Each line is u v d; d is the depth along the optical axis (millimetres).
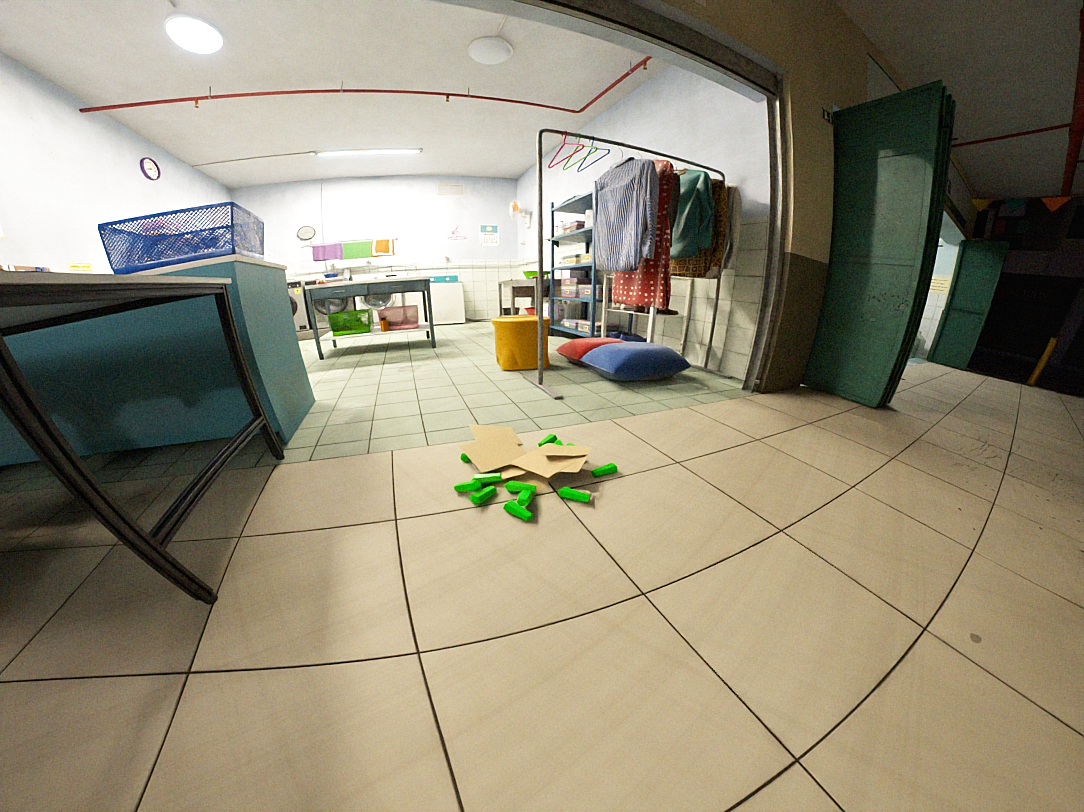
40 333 548
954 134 1200
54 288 219
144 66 730
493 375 1973
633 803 163
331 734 231
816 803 128
